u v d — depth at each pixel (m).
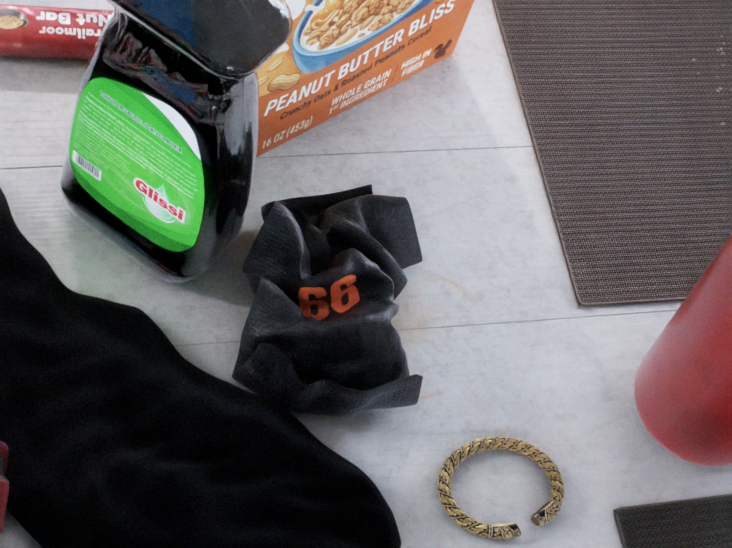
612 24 1.245
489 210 1.139
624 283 1.128
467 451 1.036
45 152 1.092
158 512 0.944
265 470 0.979
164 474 0.943
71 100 1.116
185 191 0.983
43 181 1.080
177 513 0.943
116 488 0.946
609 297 1.120
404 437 1.039
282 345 1.016
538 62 1.212
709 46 1.254
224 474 0.974
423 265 1.106
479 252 1.120
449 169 1.150
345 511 0.983
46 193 1.076
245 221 1.096
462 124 1.172
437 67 1.193
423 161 1.149
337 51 1.077
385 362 1.025
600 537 1.031
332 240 1.072
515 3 1.236
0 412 0.976
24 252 1.029
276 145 1.127
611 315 1.117
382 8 1.071
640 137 1.196
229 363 1.041
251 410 0.985
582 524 1.033
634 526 1.037
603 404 1.080
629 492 1.051
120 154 0.998
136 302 1.050
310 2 1.003
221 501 0.955
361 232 1.063
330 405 1.016
